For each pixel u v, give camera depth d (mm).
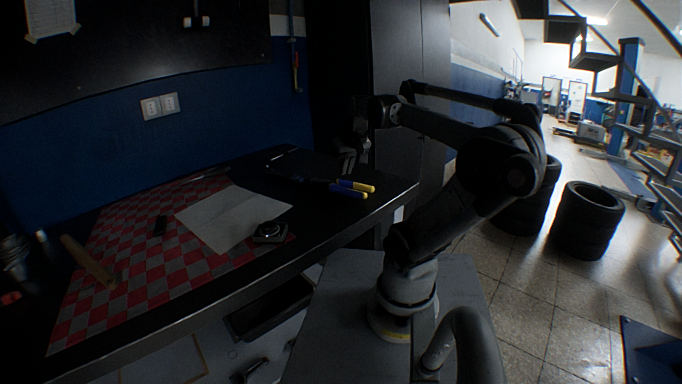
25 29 229
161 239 413
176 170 800
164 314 245
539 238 1420
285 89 1056
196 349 659
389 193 572
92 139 521
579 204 1077
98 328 189
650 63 3906
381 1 735
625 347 476
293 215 502
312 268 1128
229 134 930
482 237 1559
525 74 8863
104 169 578
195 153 843
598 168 2591
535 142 138
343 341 366
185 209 538
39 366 102
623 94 625
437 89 270
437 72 1178
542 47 7624
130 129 623
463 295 430
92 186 552
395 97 313
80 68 411
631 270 841
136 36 517
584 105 7028
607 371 443
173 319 240
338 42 882
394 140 1038
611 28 3577
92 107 493
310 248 397
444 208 226
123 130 603
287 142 1157
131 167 659
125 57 517
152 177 731
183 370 566
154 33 560
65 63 366
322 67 1011
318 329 392
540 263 1192
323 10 868
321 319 414
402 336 336
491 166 134
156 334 216
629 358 424
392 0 773
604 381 416
